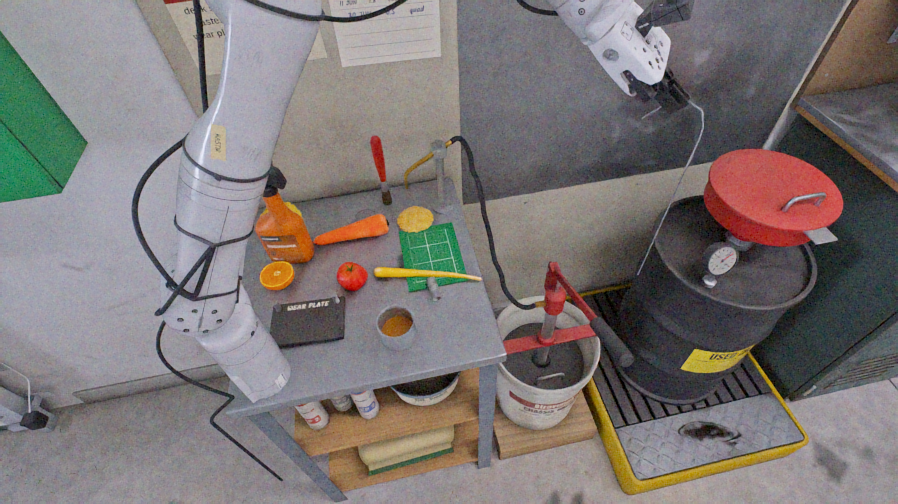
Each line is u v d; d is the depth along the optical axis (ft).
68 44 2.750
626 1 1.749
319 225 3.716
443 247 3.505
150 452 5.217
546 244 5.114
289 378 2.862
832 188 3.449
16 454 5.254
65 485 5.020
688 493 4.761
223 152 1.565
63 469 5.129
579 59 3.478
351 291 3.279
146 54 2.878
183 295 1.914
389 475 4.675
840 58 3.966
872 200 3.774
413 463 4.589
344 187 3.934
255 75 1.421
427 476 4.953
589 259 5.509
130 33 2.774
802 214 3.270
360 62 3.153
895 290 3.721
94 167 3.369
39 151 2.753
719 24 3.502
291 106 3.290
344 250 3.533
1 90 2.555
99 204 3.609
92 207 3.616
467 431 4.933
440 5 2.984
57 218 3.625
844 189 3.992
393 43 3.102
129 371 5.347
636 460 4.601
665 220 4.197
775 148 4.765
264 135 1.599
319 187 3.879
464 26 3.113
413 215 3.631
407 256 3.459
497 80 3.468
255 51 1.368
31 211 3.532
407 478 4.947
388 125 3.569
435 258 3.437
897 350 4.367
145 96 3.067
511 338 4.777
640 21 1.905
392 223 3.703
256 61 1.391
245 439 5.275
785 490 4.749
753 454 4.588
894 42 3.957
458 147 3.866
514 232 4.846
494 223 4.675
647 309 4.261
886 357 4.415
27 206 3.493
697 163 4.623
